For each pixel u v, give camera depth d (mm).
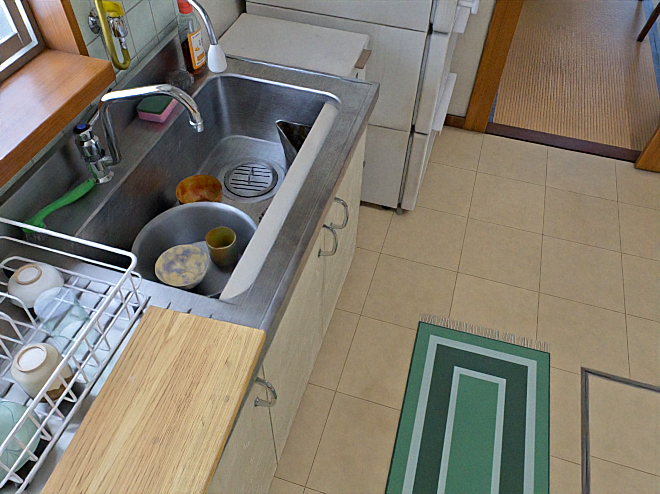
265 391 1183
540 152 2710
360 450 1704
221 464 981
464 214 2408
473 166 2627
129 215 1293
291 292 1074
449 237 2314
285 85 1517
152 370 897
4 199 1051
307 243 1119
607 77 3187
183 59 1557
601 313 2073
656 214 2437
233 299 1027
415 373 1878
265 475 1423
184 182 1450
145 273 1238
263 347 963
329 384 1850
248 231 1320
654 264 2242
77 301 1015
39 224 1090
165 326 954
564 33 3528
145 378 887
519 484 1642
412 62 1818
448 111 2788
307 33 1750
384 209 2416
